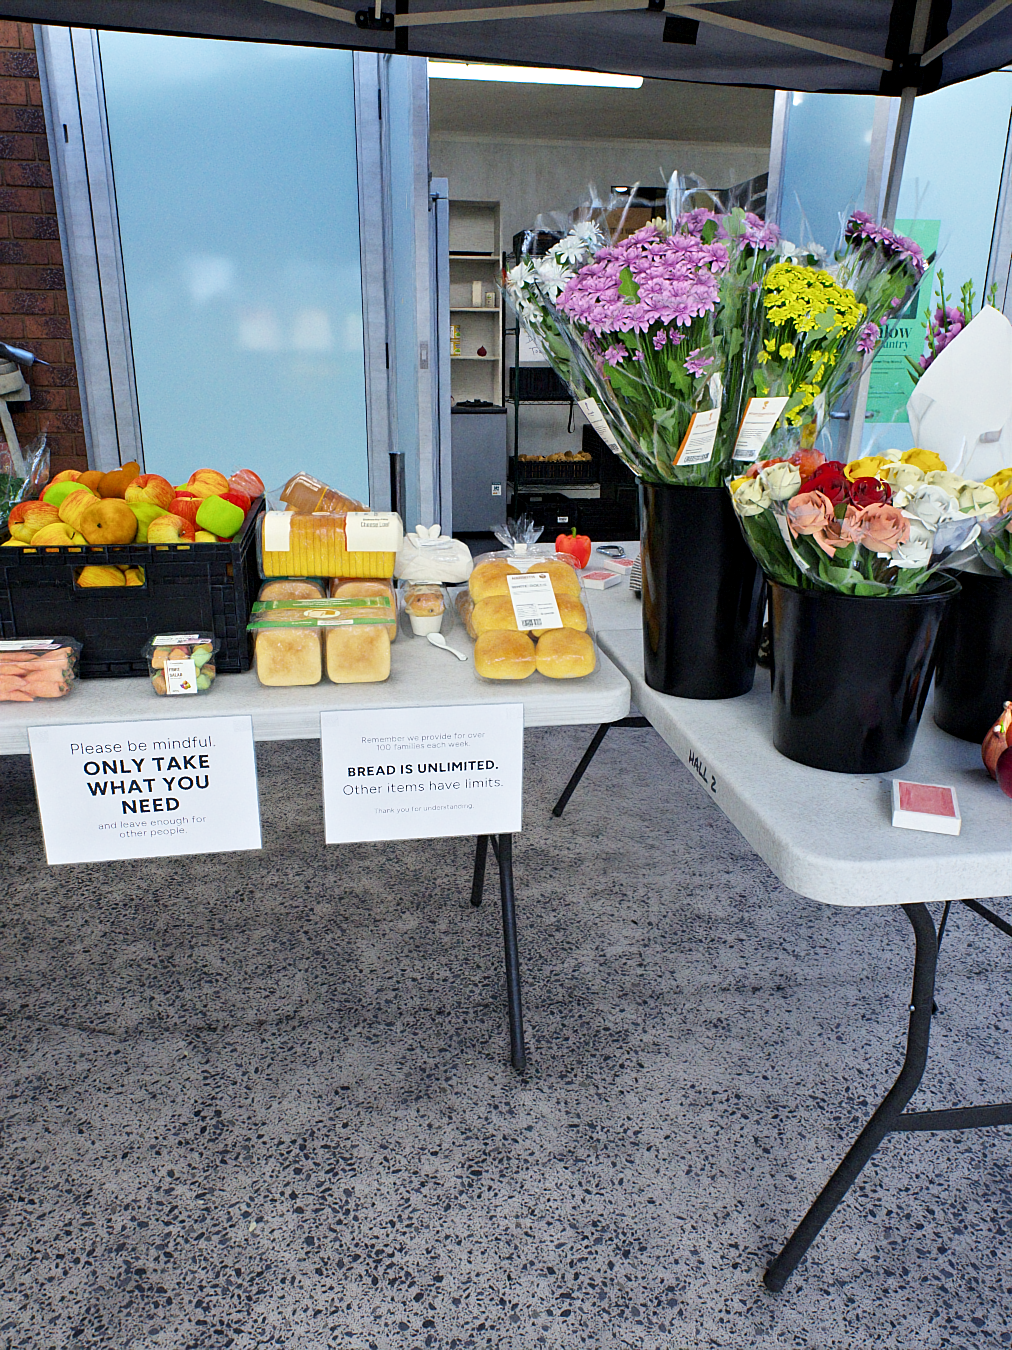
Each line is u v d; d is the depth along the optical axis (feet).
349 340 13.419
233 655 5.207
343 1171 5.207
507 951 6.015
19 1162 5.263
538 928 7.406
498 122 22.297
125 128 12.285
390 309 13.001
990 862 3.396
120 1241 4.802
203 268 12.876
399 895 7.841
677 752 4.610
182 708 4.721
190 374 13.222
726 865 8.346
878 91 9.485
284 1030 6.277
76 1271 4.649
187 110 12.335
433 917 7.539
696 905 7.735
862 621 3.770
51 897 7.788
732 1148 5.378
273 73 12.368
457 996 6.617
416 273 10.745
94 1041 6.173
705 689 4.865
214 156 12.526
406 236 11.601
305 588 5.621
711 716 4.670
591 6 8.784
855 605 3.754
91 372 12.962
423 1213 4.958
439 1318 4.428
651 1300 4.520
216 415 13.425
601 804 9.458
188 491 5.630
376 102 12.559
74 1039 6.191
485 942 7.224
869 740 3.965
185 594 5.075
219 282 12.954
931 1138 5.467
